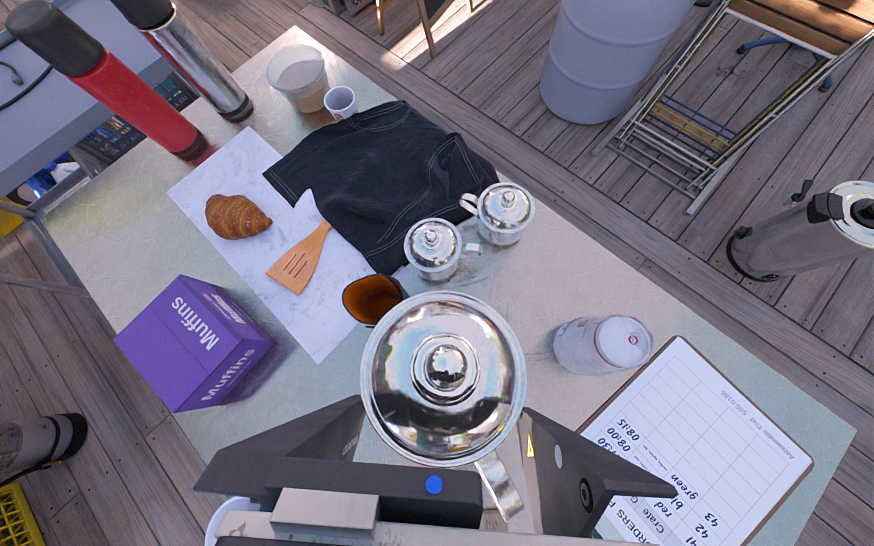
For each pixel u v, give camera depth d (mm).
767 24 1066
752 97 1619
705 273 1367
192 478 1265
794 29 1032
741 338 1279
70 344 1473
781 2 1009
